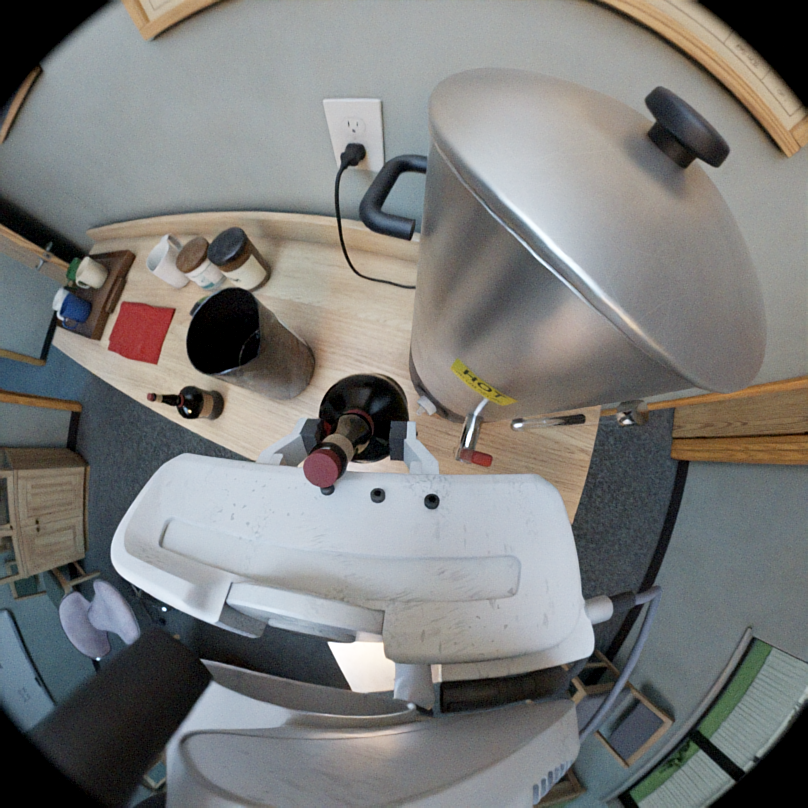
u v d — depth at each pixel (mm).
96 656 502
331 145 275
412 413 457
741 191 84
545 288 71
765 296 157
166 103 143
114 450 1280
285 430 453
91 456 1269
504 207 57
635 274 51
